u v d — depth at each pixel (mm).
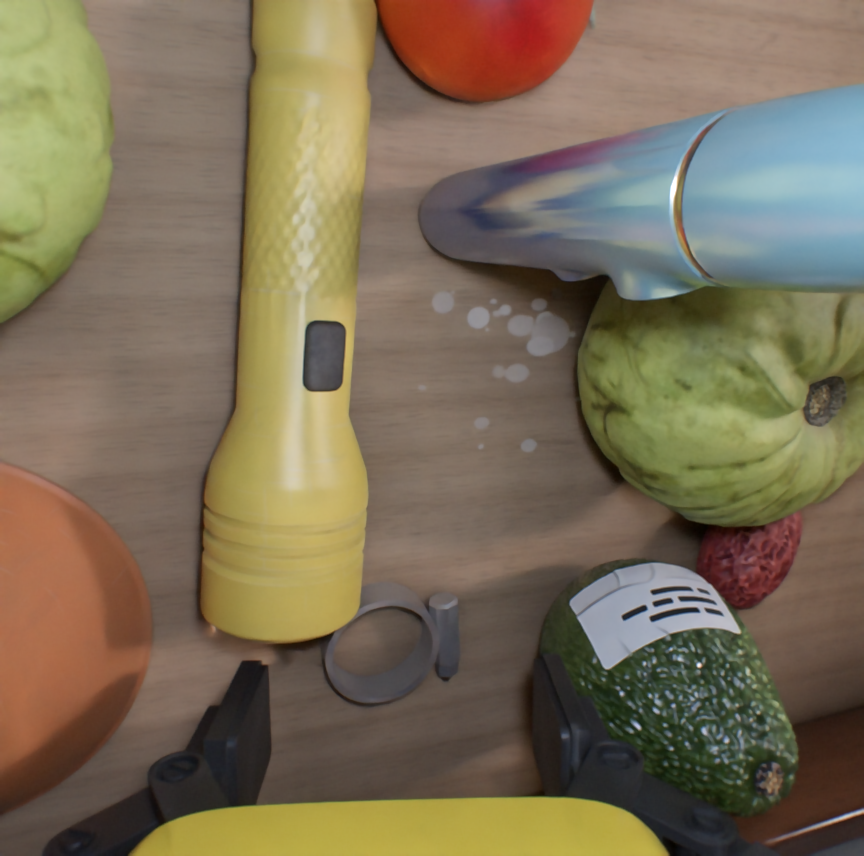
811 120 75
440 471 234
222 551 179
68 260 141
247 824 125
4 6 112
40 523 187
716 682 193
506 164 156
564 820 126
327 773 249
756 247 83
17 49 115
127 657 205
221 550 179
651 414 180
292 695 236
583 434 249
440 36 165
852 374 186
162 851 119
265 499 173
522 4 158
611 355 188
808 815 272
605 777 149
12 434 189
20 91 116
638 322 181
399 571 238
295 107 164
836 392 190
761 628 304
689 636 203
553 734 173
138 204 185
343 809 129
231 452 179
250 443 177
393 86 199
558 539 257
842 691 333
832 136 72
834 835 272
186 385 201
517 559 253
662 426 179
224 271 197
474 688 261
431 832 122
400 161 205
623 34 218
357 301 211
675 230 95
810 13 238
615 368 187
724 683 193
